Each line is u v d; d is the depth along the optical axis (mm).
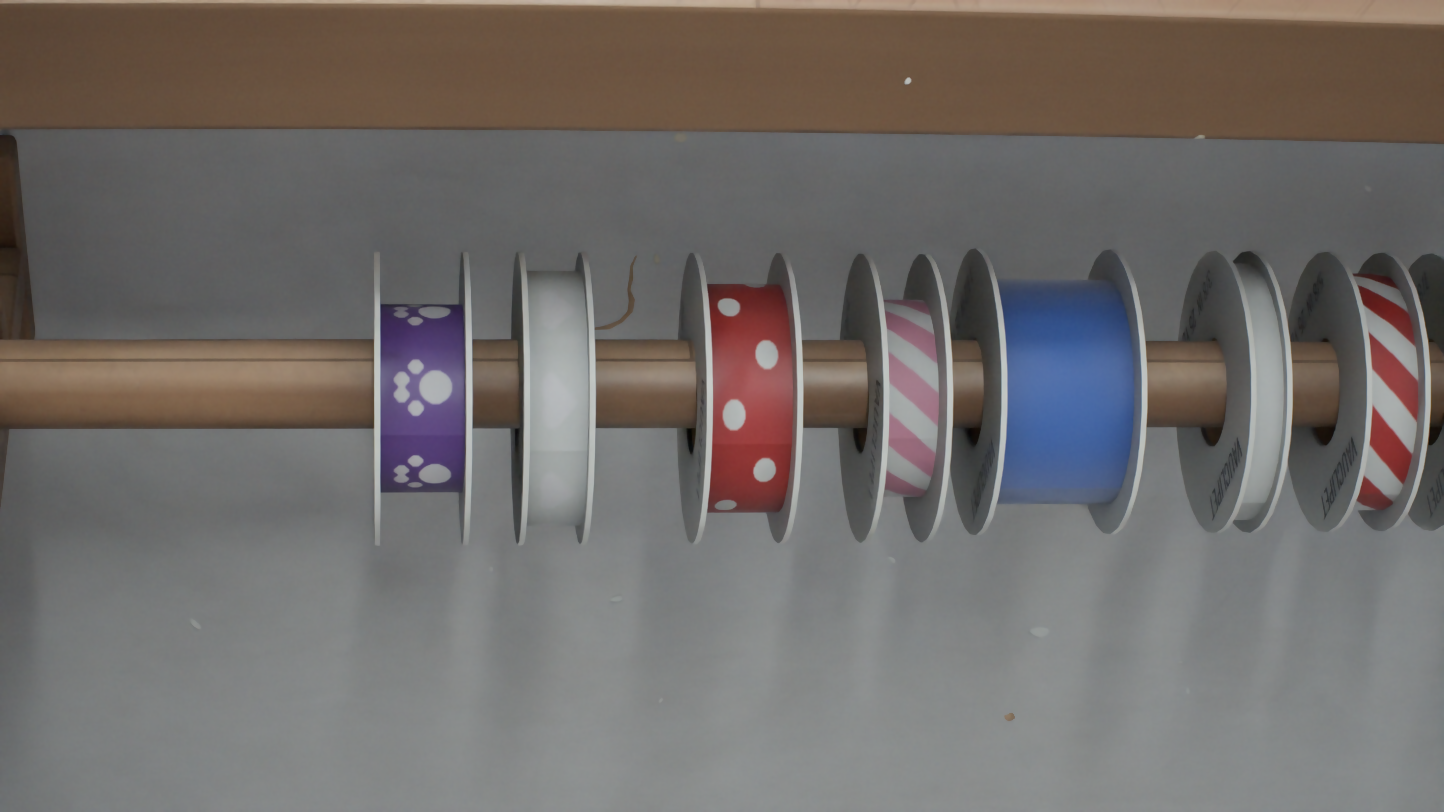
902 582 1057
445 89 716
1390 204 949
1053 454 850
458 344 834
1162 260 958
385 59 708
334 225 919
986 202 935
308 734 1088
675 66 717
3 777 1092
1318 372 871
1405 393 855
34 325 934
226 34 699
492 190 915
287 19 698
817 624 1069
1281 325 850
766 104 728
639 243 935
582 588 1045
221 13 695
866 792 1139
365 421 844
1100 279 887
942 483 838
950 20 714
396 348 831
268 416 840
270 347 841
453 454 834
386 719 1086
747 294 851
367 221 919
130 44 698
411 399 828
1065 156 924
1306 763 1152
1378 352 855
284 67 707
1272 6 724
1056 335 849
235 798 1111
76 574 1019
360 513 1009
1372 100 742
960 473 893
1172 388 866
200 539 1012
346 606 1041
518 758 1108
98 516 1000
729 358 834
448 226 923
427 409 829
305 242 923
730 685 1088
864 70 723
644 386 848
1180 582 1070
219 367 835
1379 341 857
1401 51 732
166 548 1013
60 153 890
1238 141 926
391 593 1039
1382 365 855
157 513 1001
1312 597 1082
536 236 929
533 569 1036
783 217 932
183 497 997
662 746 1110
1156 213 944
